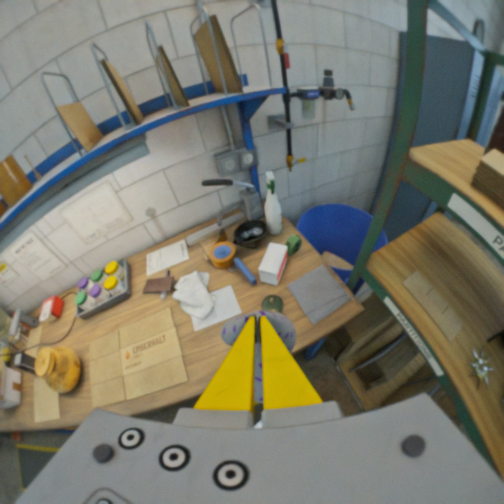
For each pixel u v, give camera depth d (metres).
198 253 0.899
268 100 0.707
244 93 0.419
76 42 0.274
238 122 0.743
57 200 0.438
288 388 0.075
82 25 0.237
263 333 0.132
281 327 0.216
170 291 0.797
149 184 0.792
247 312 0.685
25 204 0.355
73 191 0.446
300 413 0.057
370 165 1.204
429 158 0.287
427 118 0.718
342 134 0.949
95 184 0.680
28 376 0.610
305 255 0.788
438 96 0.563
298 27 0.471
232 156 0.794
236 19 0.412
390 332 1.167
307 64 0.614
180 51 0.458
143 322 0.719
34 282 0.806
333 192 1.268
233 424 0.056
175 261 0.895
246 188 0.920
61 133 0.477
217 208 1.028
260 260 0.813
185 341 0.654
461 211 0.229
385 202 0.411
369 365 0.910
